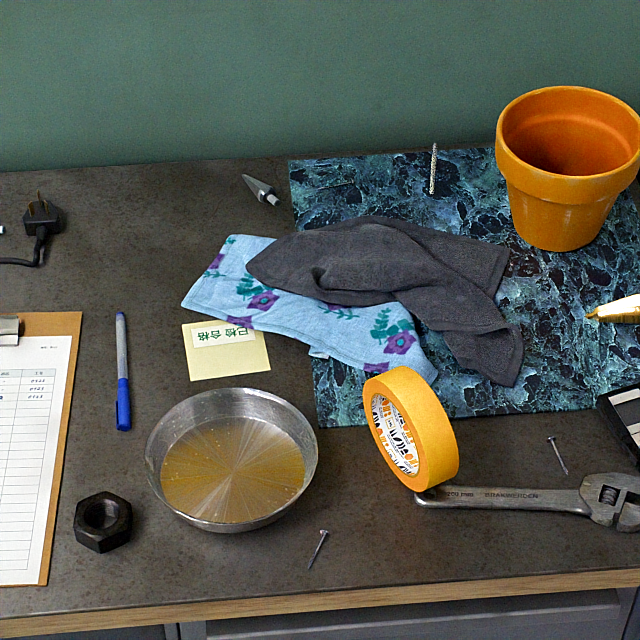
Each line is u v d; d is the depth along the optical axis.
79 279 1.397
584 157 1.425
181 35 1.402
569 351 1.320
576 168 1.437
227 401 1.251
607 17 1.431
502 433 1.259
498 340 1.323
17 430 1.264
